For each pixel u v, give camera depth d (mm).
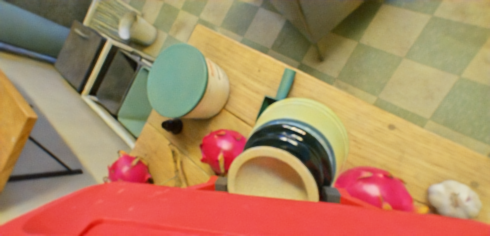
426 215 105
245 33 1580
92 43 1264
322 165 160
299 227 91
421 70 1110
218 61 552
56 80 1396
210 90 452
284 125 169
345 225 93
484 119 994
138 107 1281
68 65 1344
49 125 944
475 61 1031
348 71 1254
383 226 94
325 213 102
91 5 1852
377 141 385
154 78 487
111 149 1015
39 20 1385
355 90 1226
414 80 1117
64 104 1171
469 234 92
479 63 1025
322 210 105
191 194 117
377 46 1207
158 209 101
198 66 438
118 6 1904
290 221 95
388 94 1156
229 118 518
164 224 90
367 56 1222
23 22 1307
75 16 1808
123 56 1317
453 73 1057
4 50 1418
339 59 1283
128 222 92
